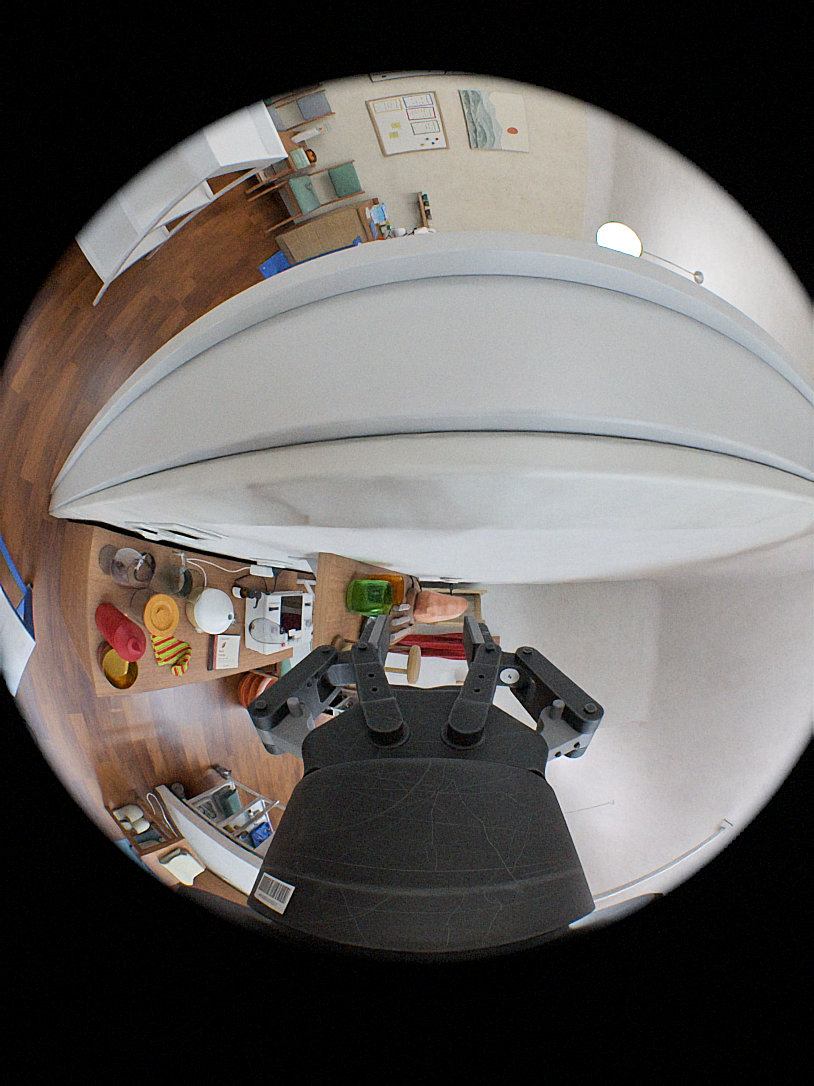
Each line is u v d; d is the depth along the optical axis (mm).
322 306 83
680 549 245
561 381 56
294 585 1131
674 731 887
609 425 54
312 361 73
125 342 577
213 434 74
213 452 76
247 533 256
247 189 688
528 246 61
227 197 595
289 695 84
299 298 82
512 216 1382
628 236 541
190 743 869
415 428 66
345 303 81
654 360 54
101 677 229
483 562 385
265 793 1286
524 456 59
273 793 1374
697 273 514
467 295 71
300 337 79
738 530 140
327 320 79
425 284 76
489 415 58
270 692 83
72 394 364
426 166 924
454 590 1435
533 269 67
